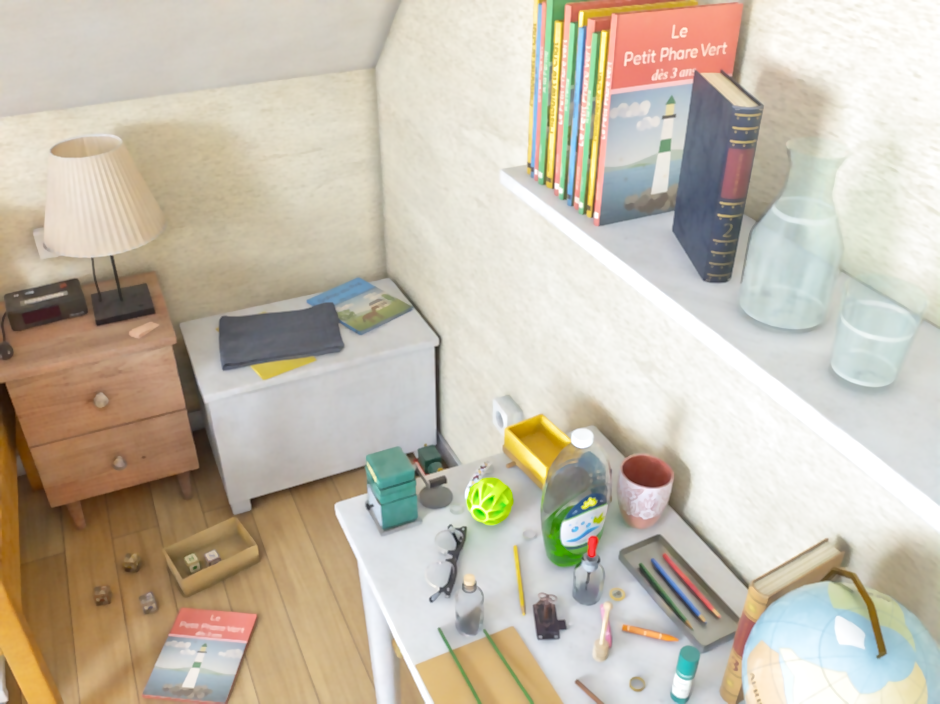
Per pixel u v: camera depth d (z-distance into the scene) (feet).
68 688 6.026
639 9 3.296
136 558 6.934
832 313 2.875
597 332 4.932
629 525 4.443
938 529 2.110
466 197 6.231
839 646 2.581
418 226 7.336
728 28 3.211
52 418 6.516
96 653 6.283
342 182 7.843
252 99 7.106
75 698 5.959
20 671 5.213
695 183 3.098
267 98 7.155
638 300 4.459
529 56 4.903
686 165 3.191
